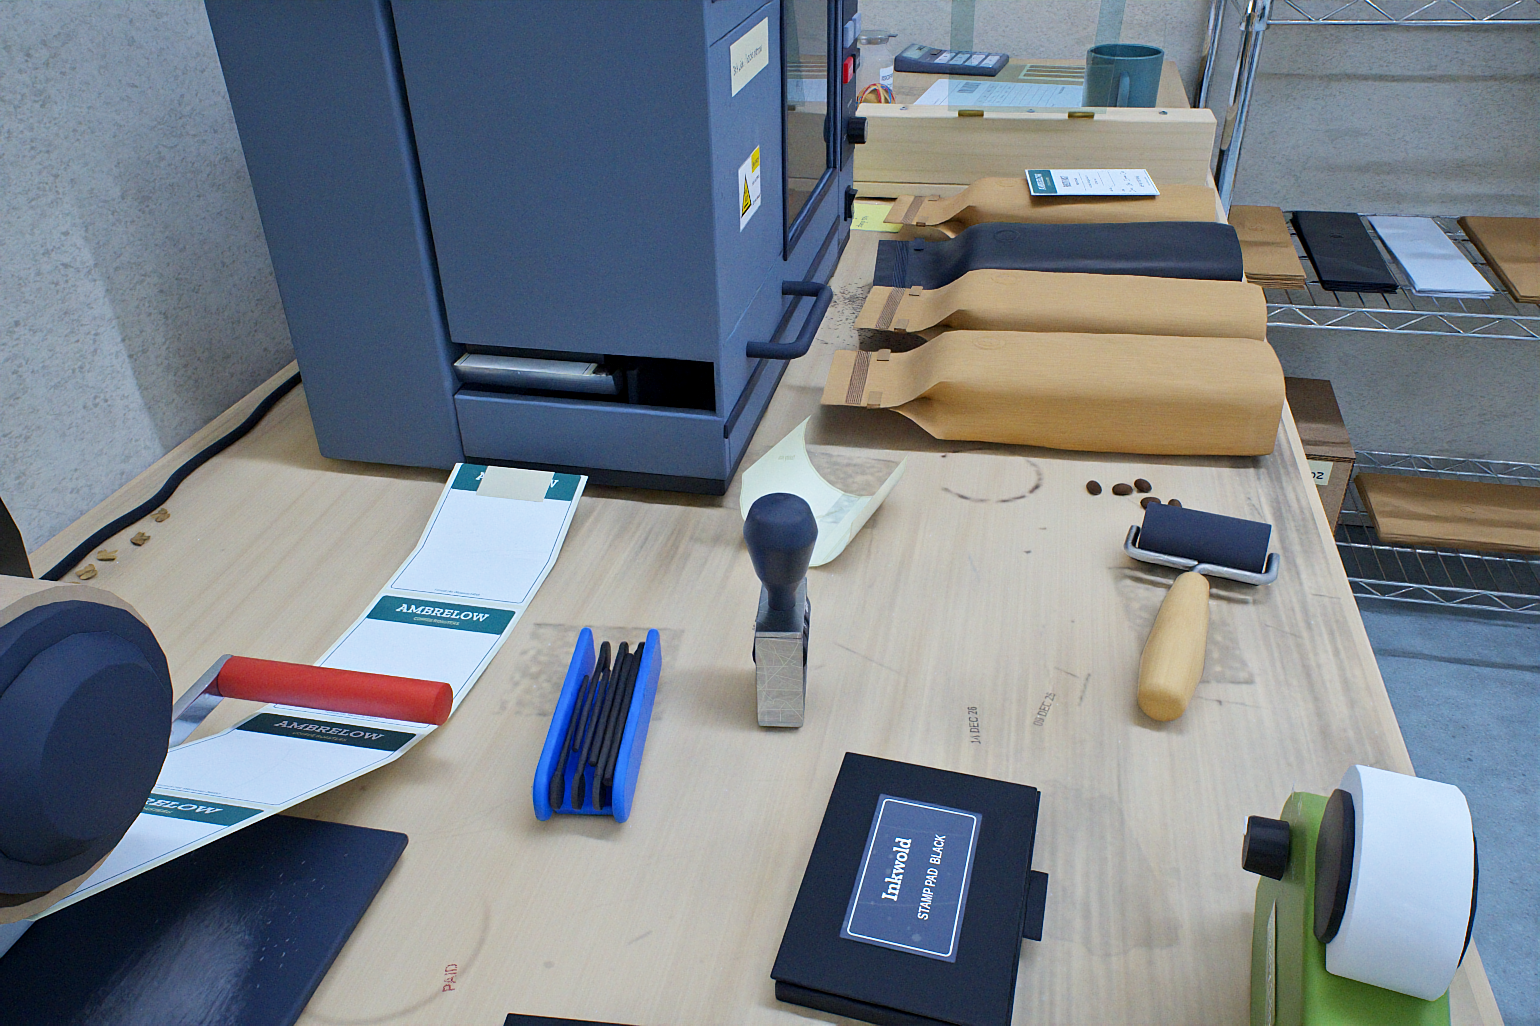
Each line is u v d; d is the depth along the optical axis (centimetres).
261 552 65.4
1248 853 36.6
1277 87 171.8
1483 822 148.1
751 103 64.5
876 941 41.0
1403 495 180.6
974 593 60.8
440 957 42.6
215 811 40.1
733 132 61.3
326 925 42.4
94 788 29.8
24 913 30.4
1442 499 179.4
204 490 71.3
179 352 76.5
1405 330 146.5
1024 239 90.6
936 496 69.1
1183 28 170.4
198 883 44.2
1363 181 175.9
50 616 29.2
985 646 57.1
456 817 48.3
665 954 42.5
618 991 41.2
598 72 56.8
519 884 45.3
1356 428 195.1
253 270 82.9
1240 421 69.5
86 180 68.0
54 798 28.6
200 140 76.7
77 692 28.9
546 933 43.4
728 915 43.9
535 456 69.0
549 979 41.7
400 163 61.3
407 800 49.2
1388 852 29.2
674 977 41.7
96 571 63.9
